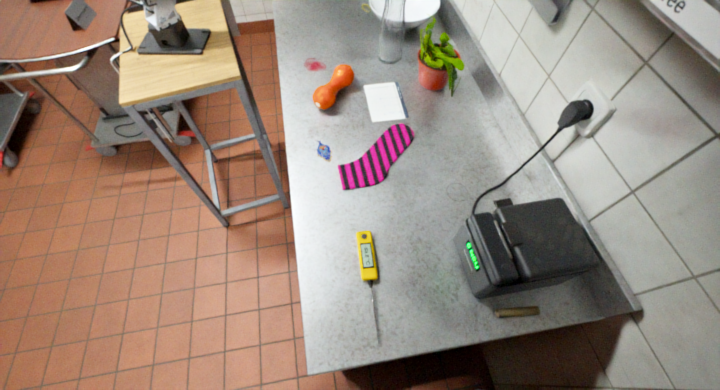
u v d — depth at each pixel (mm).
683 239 487
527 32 750
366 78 989
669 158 489
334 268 688
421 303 649
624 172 565
